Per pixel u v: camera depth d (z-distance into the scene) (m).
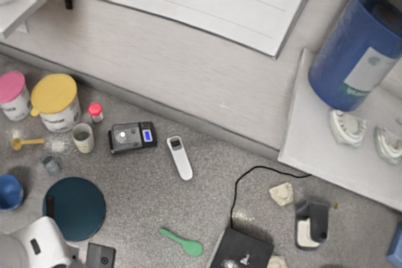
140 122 0.910
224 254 0.707
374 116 0.524
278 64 0.653
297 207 0.877
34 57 0.952
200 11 0.593
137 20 0.683
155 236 0.782
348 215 0.910
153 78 0.851
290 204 0.899
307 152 0.450
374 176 0.450
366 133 0.496
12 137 0.840
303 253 0.821
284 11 0.523
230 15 0.577
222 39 0.651
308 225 0.795
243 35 0.608
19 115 0.857
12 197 0.738
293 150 0.447
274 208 0.884
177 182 0.875
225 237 0.731
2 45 0.959
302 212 0.882
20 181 0.776
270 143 0.913
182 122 0.967
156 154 0.909
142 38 0.730
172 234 0.783
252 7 0.542
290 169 0.964
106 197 0.812
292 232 0.852
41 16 0.769
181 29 0.666
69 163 0.840
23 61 1.002
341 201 0.933
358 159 0.462
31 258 0.265
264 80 0.710
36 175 0.798
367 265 0.822
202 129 0.960
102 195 0.803
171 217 0.818
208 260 0.772
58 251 0.275
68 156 0.851
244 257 0.710
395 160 0.463
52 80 0.830
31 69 0.989
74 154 0.857
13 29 0.452
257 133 0.895
